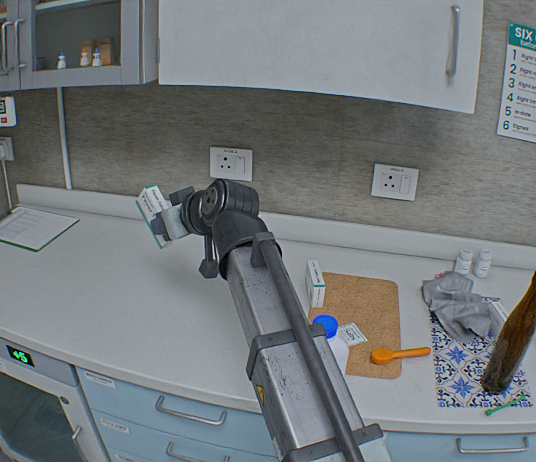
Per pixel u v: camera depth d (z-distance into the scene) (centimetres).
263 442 80.6
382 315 93.9
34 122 128.7
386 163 110.9
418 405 70.5
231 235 55.1
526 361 77.9
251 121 114.1
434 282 98.6
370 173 113.1
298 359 43.0
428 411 68.9
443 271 111.0
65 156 129.8
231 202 59.1
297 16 70.8
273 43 73.8
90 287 100.0
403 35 68.1
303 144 113.8
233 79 78.2
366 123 107.7
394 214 116.3
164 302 96.8
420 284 105.6
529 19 84.7
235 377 77.4
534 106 93.6
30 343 82.0
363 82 73.4
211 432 82.7
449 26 65.2
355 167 113.3
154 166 126.0
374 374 77.6
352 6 67.9
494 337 85.3
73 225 128.0
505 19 86.8
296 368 42.2
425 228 115.9
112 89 118.3
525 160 100.8
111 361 78.6
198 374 77.6
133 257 113.3
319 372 38.2
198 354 82.5
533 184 102.8
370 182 114.1
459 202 110.5
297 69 75.0
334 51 72.2
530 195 104.3
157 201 79.0
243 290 49.6
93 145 127.5
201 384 75.3
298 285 104.8
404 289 103.6
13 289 96.2
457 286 99.3
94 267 107.9
